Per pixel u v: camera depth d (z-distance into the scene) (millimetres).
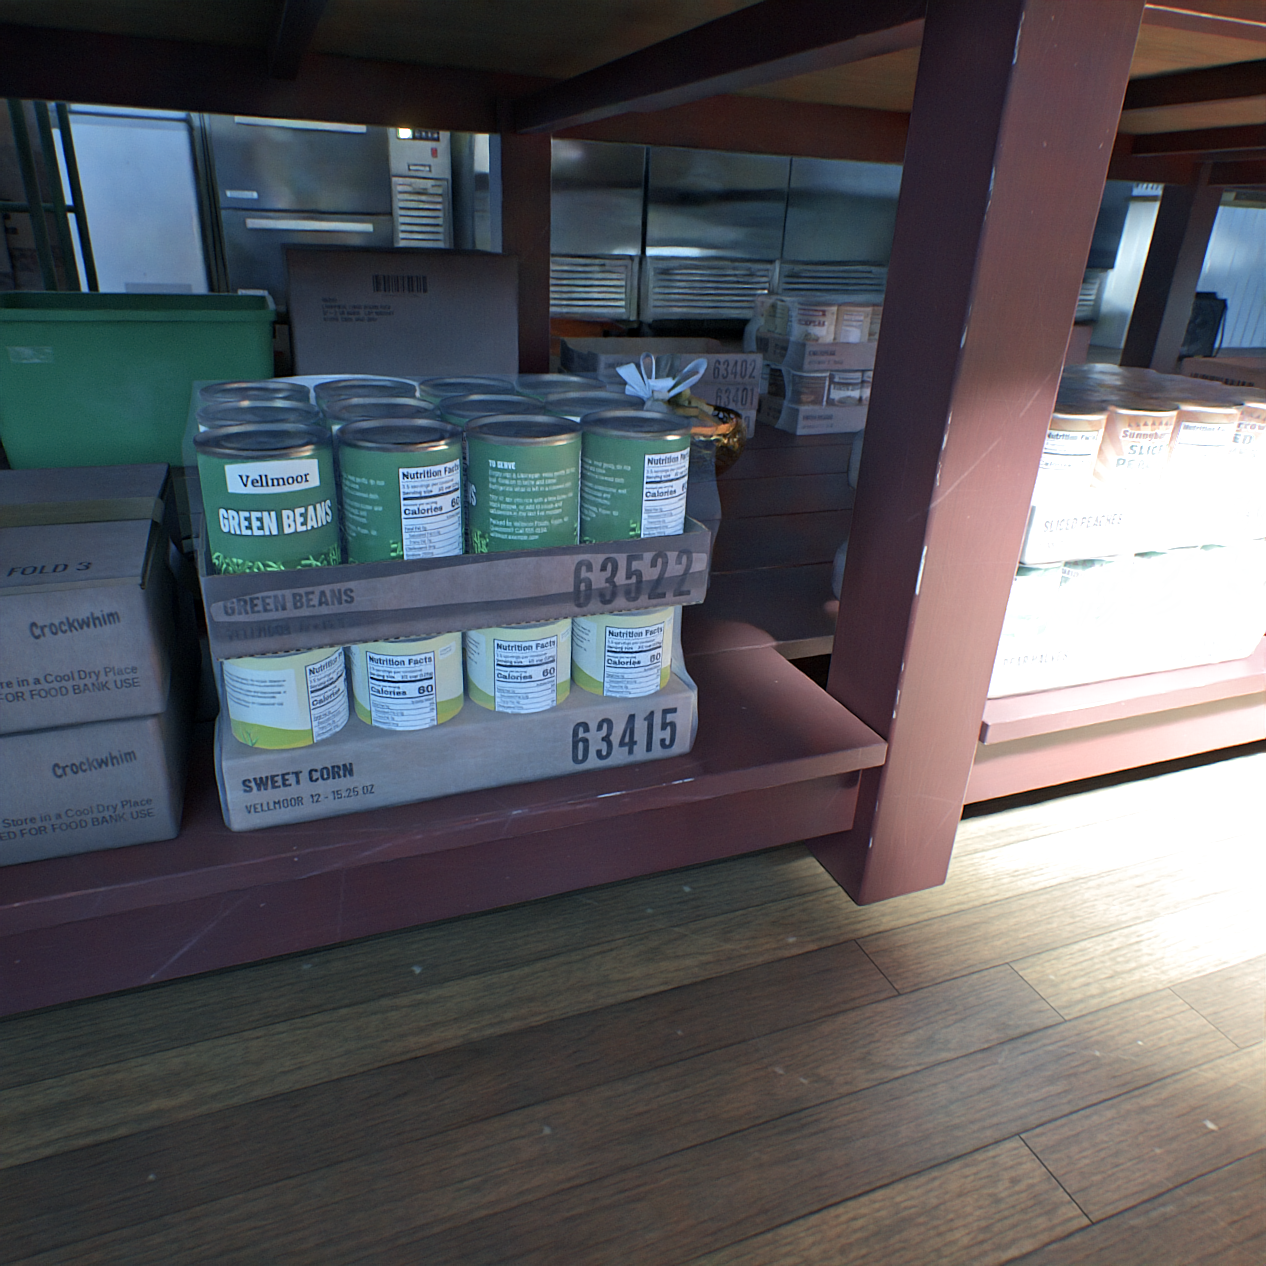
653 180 3848
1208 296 4325
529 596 559
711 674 775
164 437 1303
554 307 3945
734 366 1597
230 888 532
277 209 3601
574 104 1239
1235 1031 646
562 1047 612
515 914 728
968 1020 646
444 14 1088
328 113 1427
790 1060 609
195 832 552
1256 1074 613
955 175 562
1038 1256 498
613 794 608
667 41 961
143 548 518
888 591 668
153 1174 521
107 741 507
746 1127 563
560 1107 570
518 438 526
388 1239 493
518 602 558
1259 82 1165
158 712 512
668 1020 636
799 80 1451
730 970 682
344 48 1336
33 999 547
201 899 561
